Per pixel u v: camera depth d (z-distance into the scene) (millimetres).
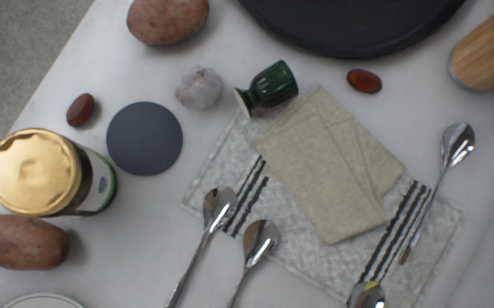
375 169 504
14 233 451
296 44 504
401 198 508
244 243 495
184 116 520
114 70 525
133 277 503
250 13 507
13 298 485
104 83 523
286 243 503
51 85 523
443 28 531
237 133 514
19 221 461
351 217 494
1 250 450
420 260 501
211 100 487
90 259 505
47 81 523
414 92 523
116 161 509
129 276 503
